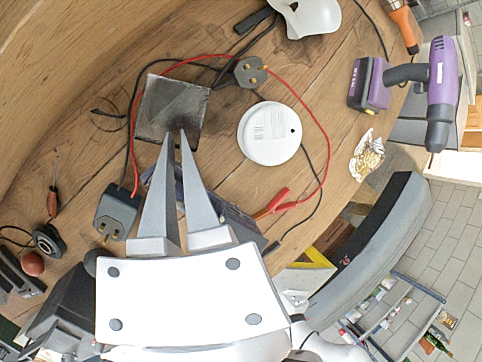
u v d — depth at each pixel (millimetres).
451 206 988
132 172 247
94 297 97
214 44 315
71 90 207
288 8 337
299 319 182
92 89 250
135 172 239
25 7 76
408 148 1721
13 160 139
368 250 619
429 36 1388
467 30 1170
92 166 229
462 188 1017
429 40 1357
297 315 200
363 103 328
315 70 363
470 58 1077
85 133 235
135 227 227
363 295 443
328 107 360
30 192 169
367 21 436
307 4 369
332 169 344
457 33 1036
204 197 98
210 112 297
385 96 318
